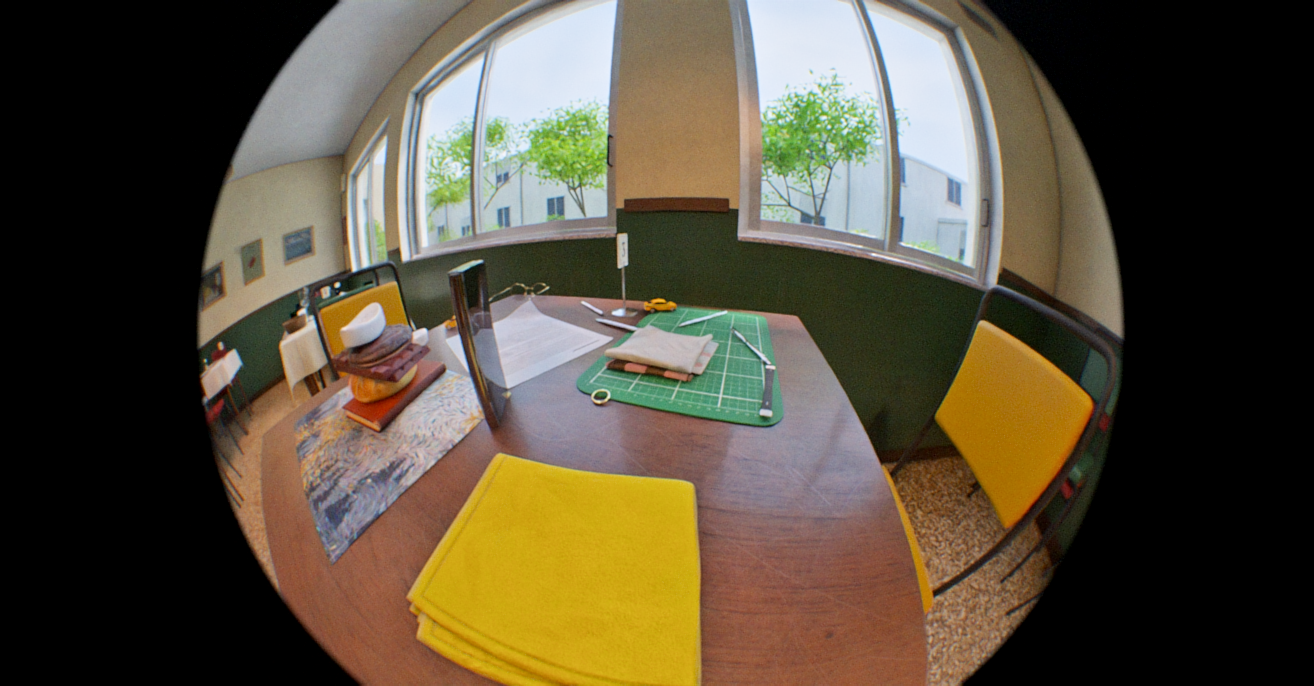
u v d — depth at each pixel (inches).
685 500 6.12
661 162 28.45
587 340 16.57
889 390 30.60
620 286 36.13
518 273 39.94
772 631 2.71
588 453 8.03
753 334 17.55
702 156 27.00
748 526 5.49
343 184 50.09
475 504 5.17
